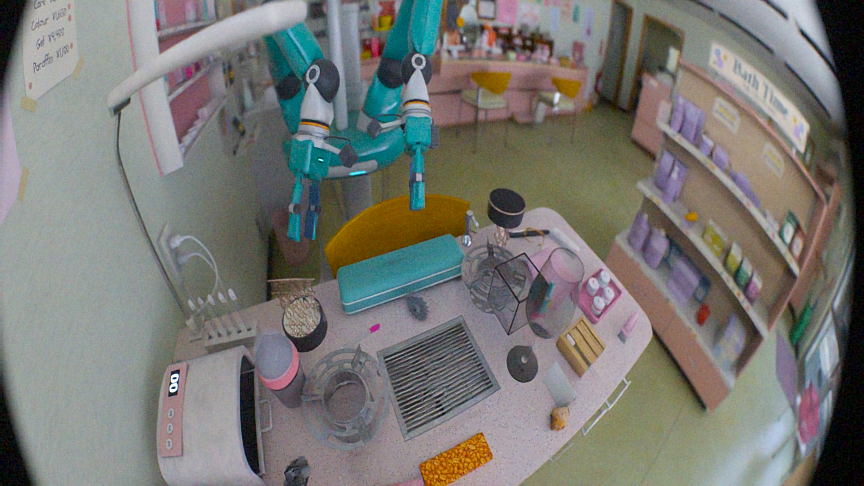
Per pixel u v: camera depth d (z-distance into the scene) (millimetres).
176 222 568
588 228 2039
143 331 342
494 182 2450
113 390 205
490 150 2905
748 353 644
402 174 2500
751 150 631
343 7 877
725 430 709
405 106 531
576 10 3484
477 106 2616
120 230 308
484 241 740
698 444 755
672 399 996
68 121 133
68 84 115
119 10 224
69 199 152
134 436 223
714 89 803
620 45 4658
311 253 1793
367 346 525
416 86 517
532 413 430
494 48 2985
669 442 841
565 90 2781
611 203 2322
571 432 395
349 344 526
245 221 1285
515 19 3238
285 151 893
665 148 1262
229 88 1171
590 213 2186
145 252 398
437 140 544
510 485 349
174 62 169
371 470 369
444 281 629
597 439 970
